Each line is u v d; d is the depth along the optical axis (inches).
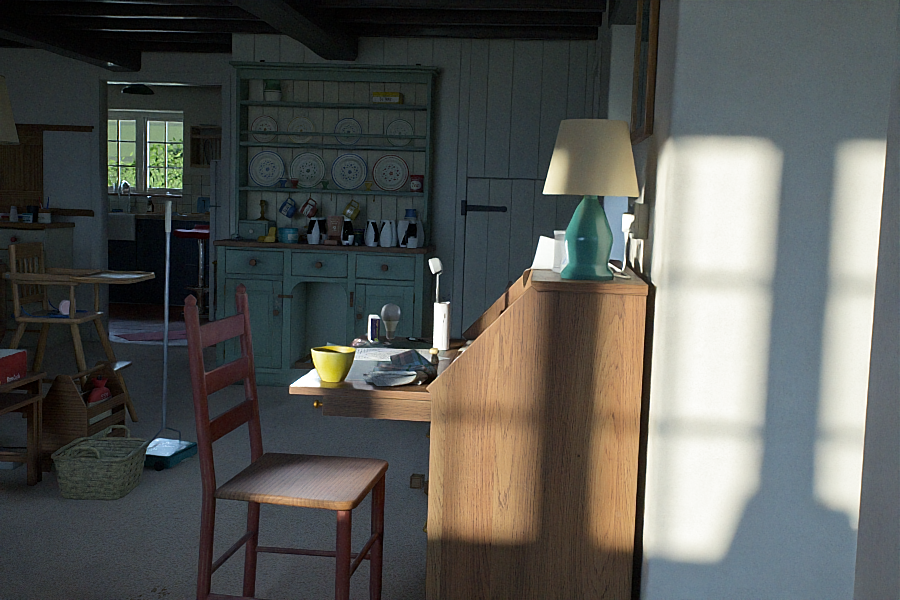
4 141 166.04
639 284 83.54
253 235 251.29
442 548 87.19
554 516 85.95
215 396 230.08
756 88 78.40
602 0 200.13
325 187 250.08
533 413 85.30
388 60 251.21
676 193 79.73
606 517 85.51
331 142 253.99
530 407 85.28
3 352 155.65
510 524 86.39
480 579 87.11
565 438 85.23
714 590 82.38
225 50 282.49
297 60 253.47
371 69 243.52
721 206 79.48
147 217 397.36
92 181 299.82
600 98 207.65
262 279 241.15
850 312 79.27
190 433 194.75
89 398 169.86
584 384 84.64
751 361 80.37
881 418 27.13
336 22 226.20
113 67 287.47
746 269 79.74
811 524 81.11
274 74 246.85
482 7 202.80
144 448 160.17
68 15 231.80
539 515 86.07
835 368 79.78
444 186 252.74
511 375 85.18
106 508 148.27
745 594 82.16
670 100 80.14
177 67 294.65
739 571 82.04
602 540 85.72
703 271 80.09
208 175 418.14
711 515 81.84
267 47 253.91
